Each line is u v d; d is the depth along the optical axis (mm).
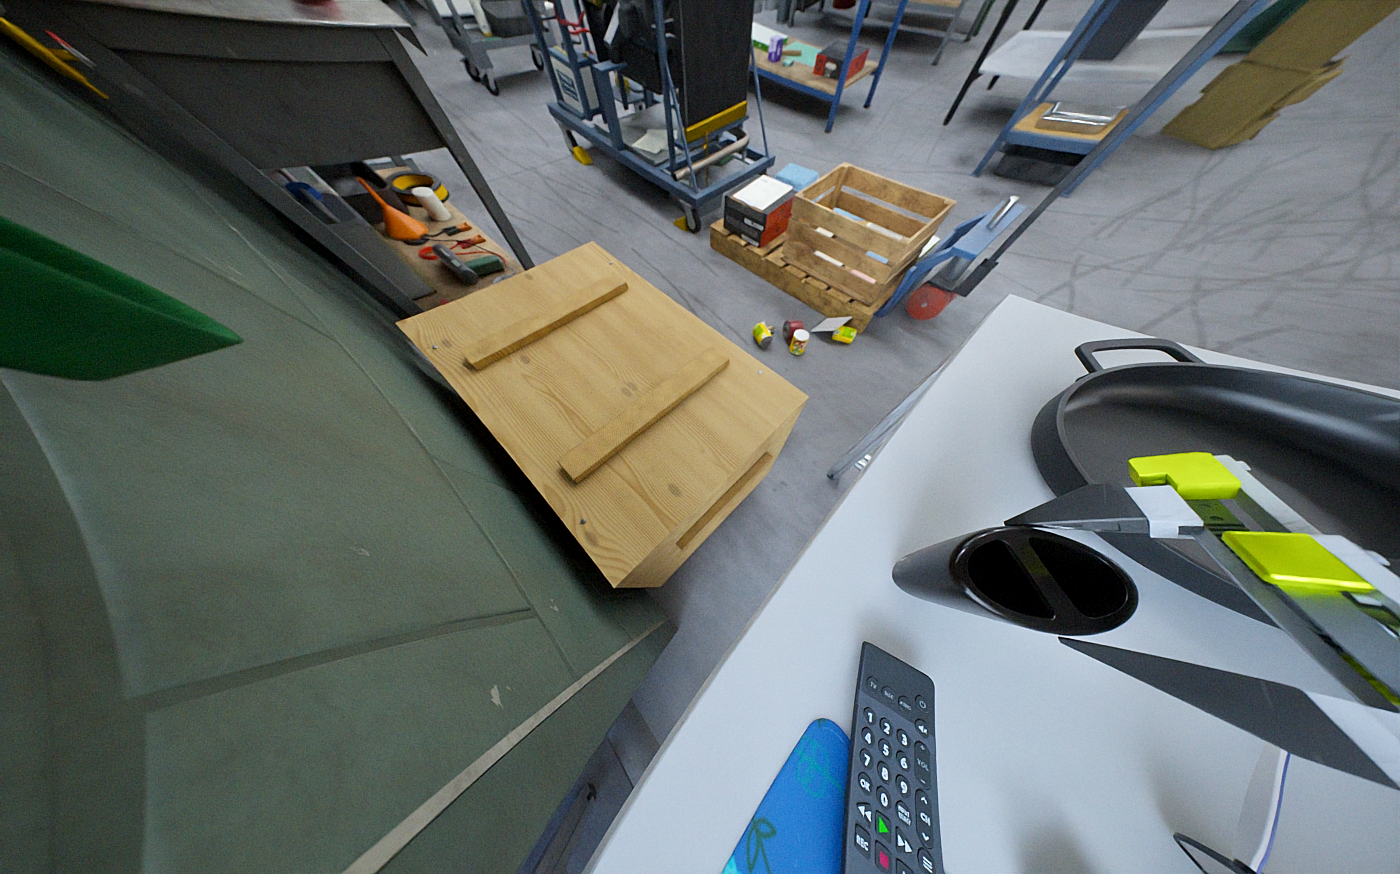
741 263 1880
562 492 558
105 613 152
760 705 271
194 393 260
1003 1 3865
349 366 492
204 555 181
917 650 293
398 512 300
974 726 272
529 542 493
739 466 604
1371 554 179
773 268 1735
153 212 486
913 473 377
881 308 1596
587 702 313
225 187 925
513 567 390
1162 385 418
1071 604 221
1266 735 176
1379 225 1887
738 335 1608
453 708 206
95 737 132
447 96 2760
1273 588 197
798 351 1531
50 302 117
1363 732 169
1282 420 402
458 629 253
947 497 364
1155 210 2070
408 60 829
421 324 750
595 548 513
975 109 2844
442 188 1555
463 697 215
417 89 853
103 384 227
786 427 724
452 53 3120
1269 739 176
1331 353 1532
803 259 1623
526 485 754
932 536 342
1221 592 299
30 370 123
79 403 210
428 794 171
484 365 691
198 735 141
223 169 1128
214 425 247
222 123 778
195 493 202
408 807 164
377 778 162
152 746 136
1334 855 264
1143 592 325
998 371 457
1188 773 272
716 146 2151
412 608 233
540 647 314
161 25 698
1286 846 263
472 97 2793
